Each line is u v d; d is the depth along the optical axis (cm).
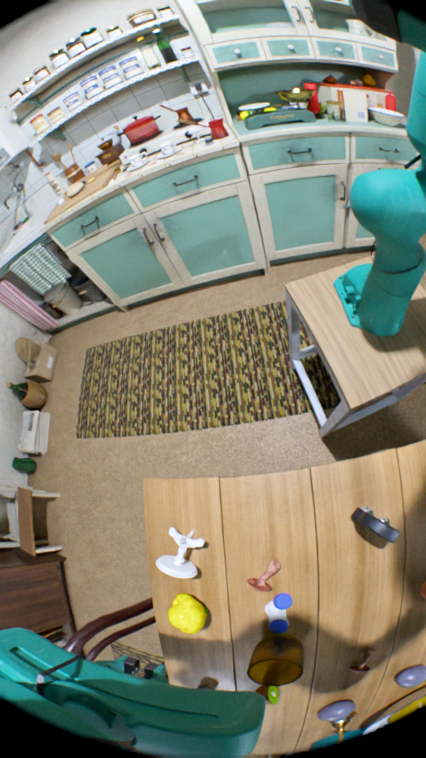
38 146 81.0
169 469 113.2
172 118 88.3
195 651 21.9
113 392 141.2
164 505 36.0
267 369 120.0
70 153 93.9
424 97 7.7
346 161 77.0
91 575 95.8
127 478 116.8
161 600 28.3
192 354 135.8
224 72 62.9
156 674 7.3
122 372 145.2
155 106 79.6
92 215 92.8
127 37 30.9
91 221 95.7
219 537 31.7
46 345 162.0
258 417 111.7
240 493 33.9
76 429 138.9
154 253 120.9
